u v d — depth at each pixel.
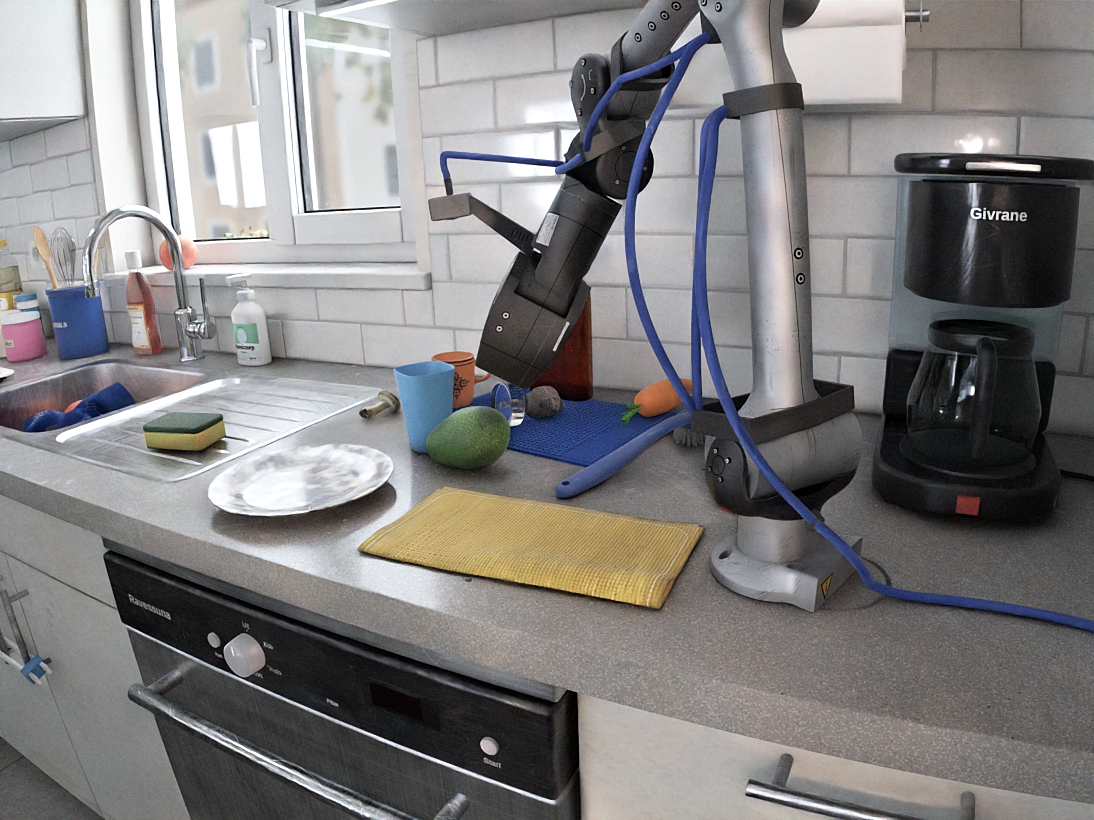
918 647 0.484
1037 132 0.779
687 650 0.503
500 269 1.160
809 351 0.539
